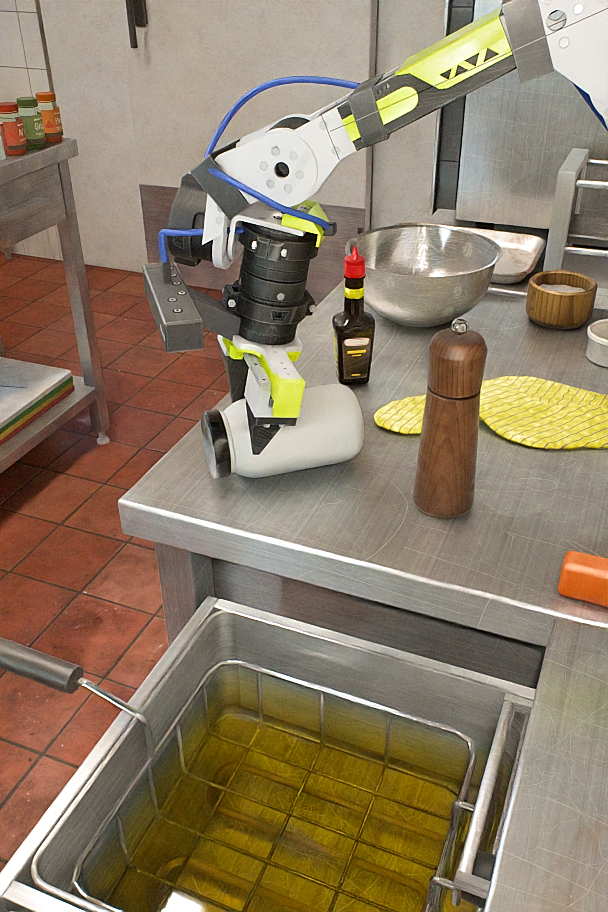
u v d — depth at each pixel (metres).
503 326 1.107
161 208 3.506
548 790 0.503
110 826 0.646
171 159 3.375
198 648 0.731
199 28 3.066
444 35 1.259
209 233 0.677
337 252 3.299
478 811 0.511
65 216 2.186
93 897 0.575
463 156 1.333
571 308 1.071
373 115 0.601
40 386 2.351
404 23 2.863
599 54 0.550
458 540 0.734
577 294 1.062
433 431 0.720
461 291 1.039
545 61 0.559
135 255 3.770
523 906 0.446
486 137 1.305
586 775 0.512
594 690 0.567
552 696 0.563
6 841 1.490
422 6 2.816
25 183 2.026
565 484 0.803
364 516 0.764
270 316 0.704
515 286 1.222
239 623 0.753
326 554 0.722
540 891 0.453
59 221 2.168
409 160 3.088
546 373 0.994
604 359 0.997
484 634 0.777
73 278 2.295
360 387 0.971
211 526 0.758
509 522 0.755
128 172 3.569
